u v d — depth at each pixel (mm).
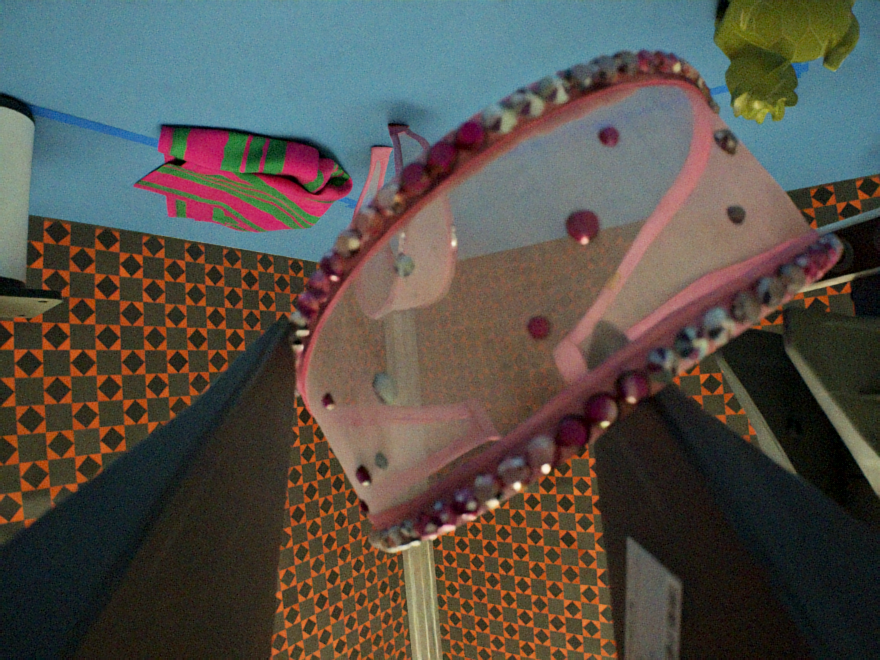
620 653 79
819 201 578
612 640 711
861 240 186
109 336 528
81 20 228
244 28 258
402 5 255
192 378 606
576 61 317
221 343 645
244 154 371
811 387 135
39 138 332
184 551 56
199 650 58
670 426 65
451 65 314
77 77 273
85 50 251
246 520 73
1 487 422
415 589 878
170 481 56
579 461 751
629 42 297
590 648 729
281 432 88
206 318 631
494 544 827
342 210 573
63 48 245
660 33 288
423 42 288
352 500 803
